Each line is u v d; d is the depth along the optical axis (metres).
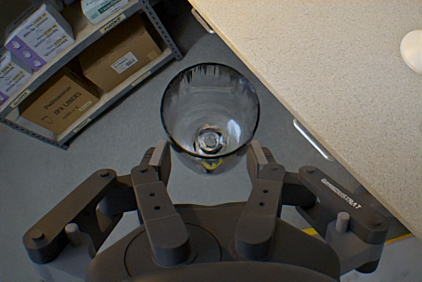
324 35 0.448
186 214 0.086
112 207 0.096
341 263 0.076
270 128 1.270
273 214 0.085
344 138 0.356
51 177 1.073
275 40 0.443
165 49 1.397
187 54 1.496
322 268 0.066
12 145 1.139
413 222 0.292
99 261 0.053
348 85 0.399
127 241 0.065
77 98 1.099
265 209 0.088
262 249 0.068
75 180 1.083
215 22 0.465
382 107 0.379
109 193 0.095
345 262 0.077
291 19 0.467
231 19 0.468
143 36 1.207
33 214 0.944
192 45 1.529
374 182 0.323
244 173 1.155
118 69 1.214
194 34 1.572
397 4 0.488
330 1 0.489
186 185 1.116
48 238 0.052
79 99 1.112
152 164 0.118
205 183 1.125
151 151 0.140
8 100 0.763
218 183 1.127
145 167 0.110
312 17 0.469
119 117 1.284
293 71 0.412
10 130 1.190
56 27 0.813
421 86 0.396
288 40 0.443
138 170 0.107
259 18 0.468
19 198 0.975
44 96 0.930
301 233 0.083
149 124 1.269
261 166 0.136
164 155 0.132
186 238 0.064
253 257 0.067
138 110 1.309
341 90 0.395
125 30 1.197
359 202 0.102
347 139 0.355
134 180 0.100
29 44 0.750
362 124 0.366
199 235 0.076
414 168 0.330
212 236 0.077
